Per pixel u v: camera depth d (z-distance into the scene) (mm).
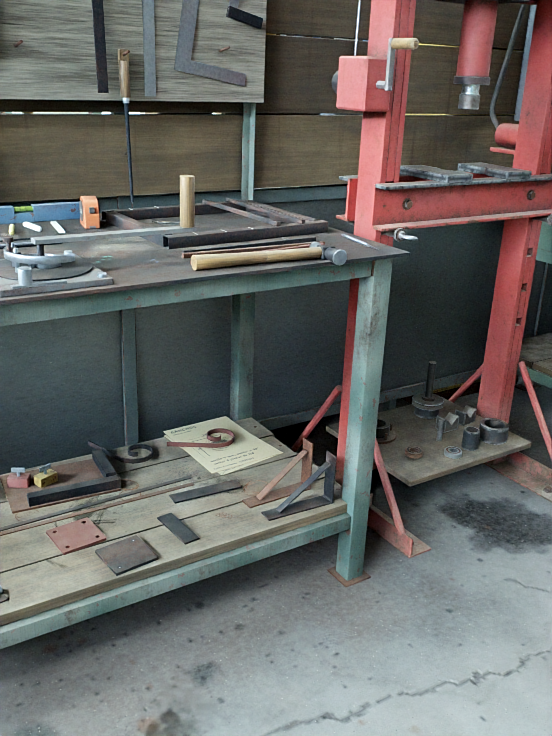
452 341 2864
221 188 2101
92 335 2071
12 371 1984
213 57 1903
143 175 1968
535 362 2738
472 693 1611
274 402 2496
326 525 1837
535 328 3102
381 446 2307
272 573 1965
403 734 1504
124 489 1899
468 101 2012
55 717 1510
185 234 1605
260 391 2449
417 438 2367
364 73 1764
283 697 1580
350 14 2137
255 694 1585
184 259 1507
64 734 1473
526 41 2513
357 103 1802
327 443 2658
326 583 1936
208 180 2072
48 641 1705
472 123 2517
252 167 2093
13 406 2017
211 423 2258
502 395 2467
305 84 2134
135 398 2194
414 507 2290
